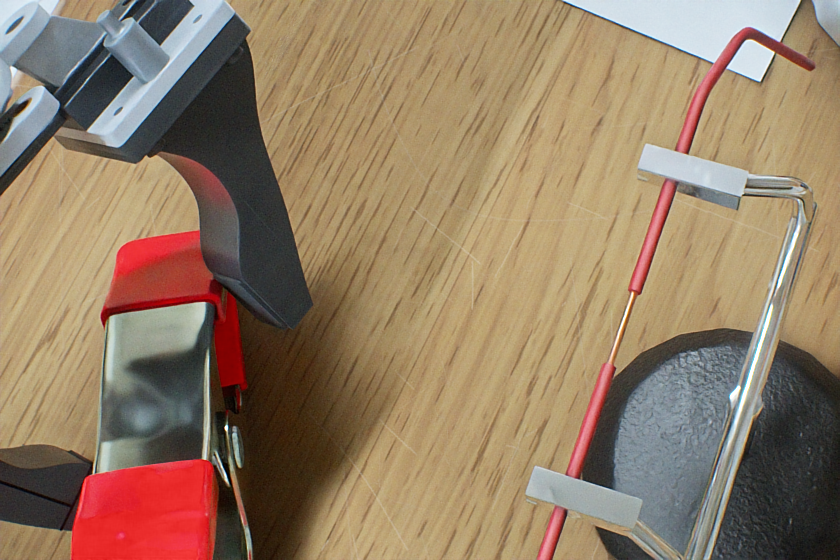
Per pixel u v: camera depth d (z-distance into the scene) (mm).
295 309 489
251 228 477
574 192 533
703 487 482
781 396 491
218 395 480
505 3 555
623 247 527
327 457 512
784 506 481
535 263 527
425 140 542
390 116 545
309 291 529
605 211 531
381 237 533
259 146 474
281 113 548
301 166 542
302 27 557
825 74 540
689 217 528
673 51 546
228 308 517
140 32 444
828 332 514
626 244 527
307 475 511
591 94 543
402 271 529
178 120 460
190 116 462
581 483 414
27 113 430
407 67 550
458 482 507
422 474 508
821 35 544
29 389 525
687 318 518
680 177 437
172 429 450
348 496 508
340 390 518
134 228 539
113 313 488
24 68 449
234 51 458
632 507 411
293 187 540
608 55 547
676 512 483
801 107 537
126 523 419
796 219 458
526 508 503
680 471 485
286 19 559
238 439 480
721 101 540
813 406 491
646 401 495
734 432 442
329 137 544
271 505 509
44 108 432
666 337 517
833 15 525
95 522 421
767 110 538
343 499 508
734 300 519
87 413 521
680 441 487
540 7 554
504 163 538
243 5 561
